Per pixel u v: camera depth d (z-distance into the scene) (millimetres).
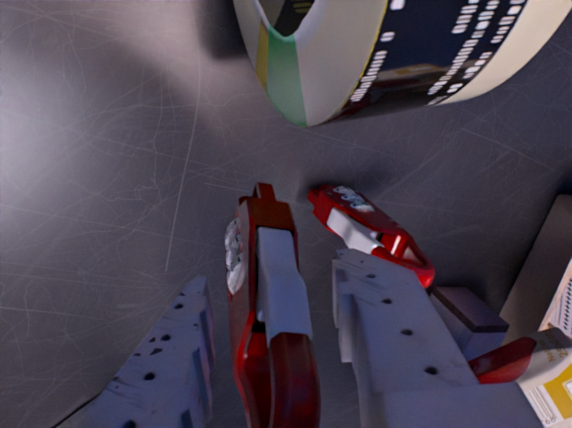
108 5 176
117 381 79
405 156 253
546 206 310
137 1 178
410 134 248
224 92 205
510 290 336
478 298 304
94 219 209
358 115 125
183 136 207
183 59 193
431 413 56
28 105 181
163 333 90
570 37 257
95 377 245
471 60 110
